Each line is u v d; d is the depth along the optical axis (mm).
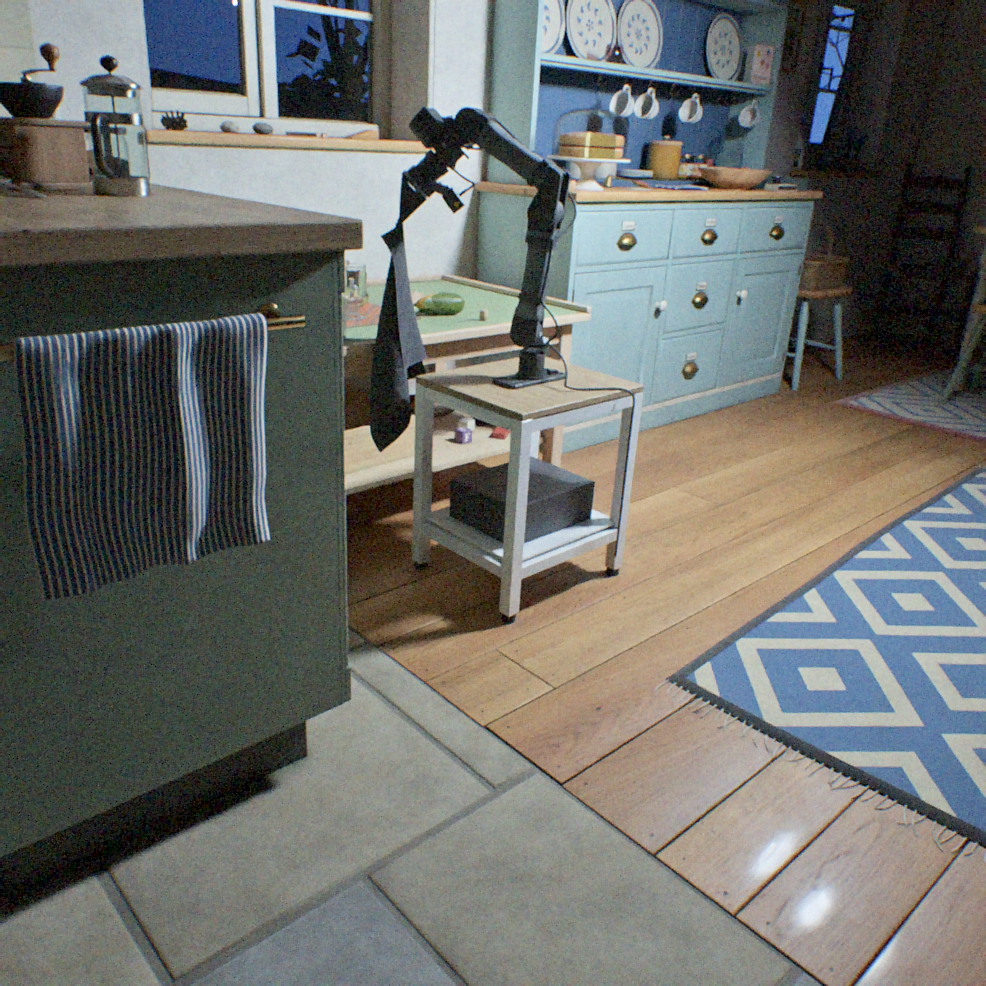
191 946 1138
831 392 3974
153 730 1204
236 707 1291
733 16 3555
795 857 1339
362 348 1999
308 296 1150
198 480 1045
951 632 1981
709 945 1177
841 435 3365
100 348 928
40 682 1070
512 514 1830
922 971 1155
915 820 1418
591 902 1234
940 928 1221
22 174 1310
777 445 3212
